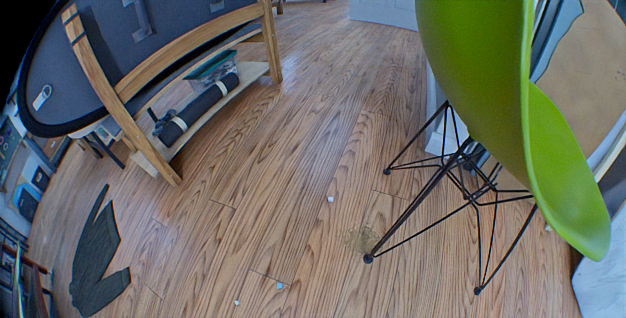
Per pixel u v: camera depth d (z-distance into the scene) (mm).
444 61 119
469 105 124
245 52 1236
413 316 494
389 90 944
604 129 260
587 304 396
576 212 141
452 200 659
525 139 74
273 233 585
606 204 542
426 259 566
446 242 591
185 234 566
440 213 635
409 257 568
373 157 725
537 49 263
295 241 578
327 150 732
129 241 530
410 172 702
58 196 589
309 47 1221
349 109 848
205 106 672
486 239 598
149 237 548
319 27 1526
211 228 581
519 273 543
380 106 870
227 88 728
